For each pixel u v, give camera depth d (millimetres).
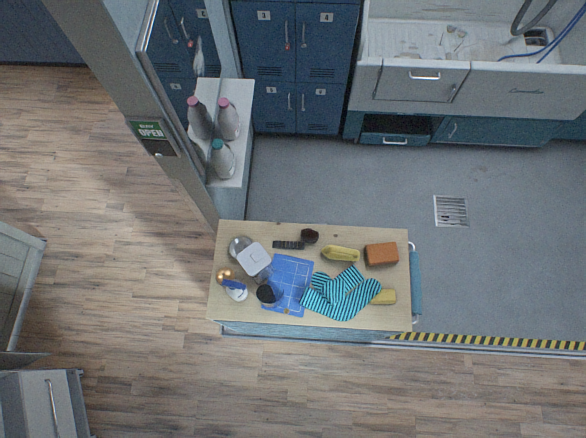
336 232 1659
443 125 2532
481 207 2651
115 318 2424
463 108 2334
